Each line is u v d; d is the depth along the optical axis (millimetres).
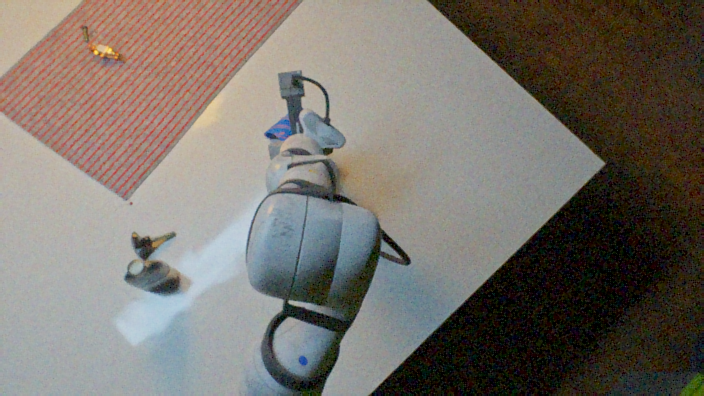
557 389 1759
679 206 1958
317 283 426
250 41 1259
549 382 1765
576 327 1820
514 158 1194
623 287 1864
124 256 1107
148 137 1181
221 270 1103
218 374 1044
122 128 1186
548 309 1835
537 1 2205
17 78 1215
